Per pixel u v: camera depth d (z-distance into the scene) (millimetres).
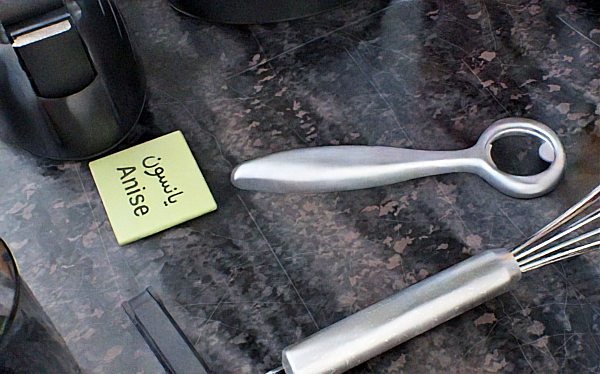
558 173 422
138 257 418
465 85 475
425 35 503
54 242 428
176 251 419
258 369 375
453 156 432
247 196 437
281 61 499
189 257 416
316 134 461
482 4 516
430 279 370
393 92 476
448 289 364
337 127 463
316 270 405
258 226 424
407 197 429
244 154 455
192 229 426
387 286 397
